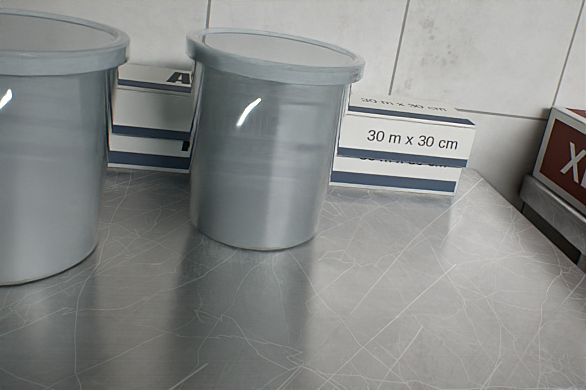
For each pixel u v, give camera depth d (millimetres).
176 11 404
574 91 487
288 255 300
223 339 230
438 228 362
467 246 345
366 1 427
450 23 445
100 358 209
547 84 479
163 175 370
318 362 226
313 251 309
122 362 209
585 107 494
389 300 276
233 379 210
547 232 531
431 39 447
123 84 351
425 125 392
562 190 455
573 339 270
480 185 451
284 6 417
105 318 230
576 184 439
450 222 374
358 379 221
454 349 248
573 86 485
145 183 354
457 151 403
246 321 243
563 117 462
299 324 247
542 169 483
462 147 403
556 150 467
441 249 336
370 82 449
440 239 348
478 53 458
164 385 202
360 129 385
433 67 455
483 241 355
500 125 484
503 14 451
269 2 414
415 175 408
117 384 199
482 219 387
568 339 270
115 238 288
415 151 397
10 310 225
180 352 219
